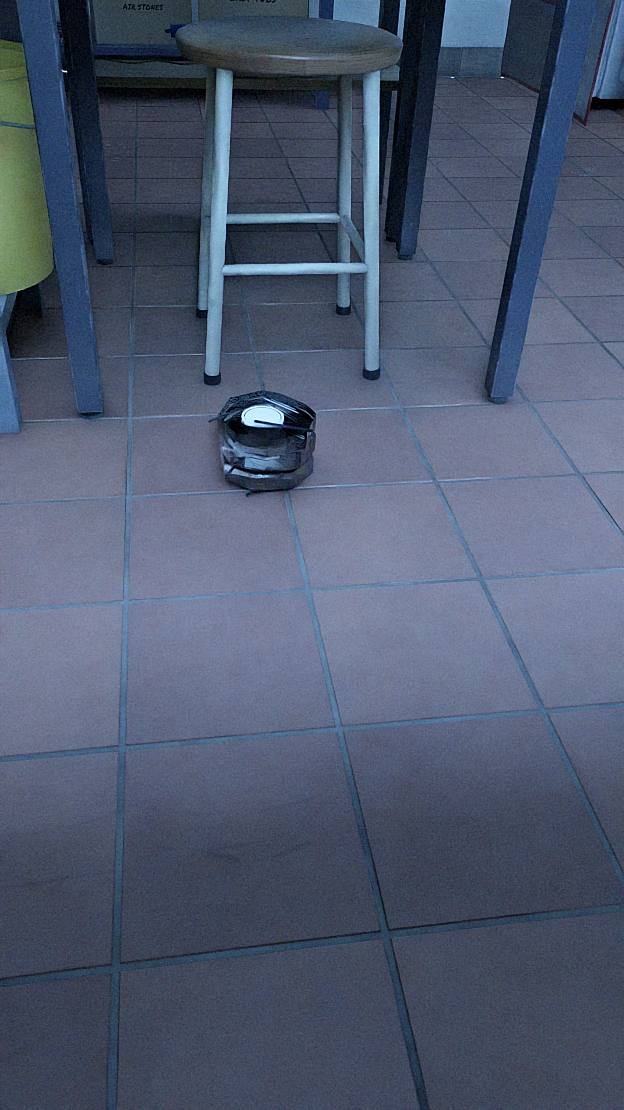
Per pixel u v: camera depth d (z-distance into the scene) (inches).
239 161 92.00
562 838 28.70
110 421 48.83
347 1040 23.55
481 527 42.17
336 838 28.37
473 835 28.64
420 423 49.93
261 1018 23.91
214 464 45.74
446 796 29.81
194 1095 22.40
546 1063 23.31
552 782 30.44
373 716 32.49
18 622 35.80
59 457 45.71
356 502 43.46
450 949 25.61
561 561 40.29
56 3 120.33
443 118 111.03
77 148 66.03
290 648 35.16
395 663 34.71
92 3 105.34
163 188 83.55
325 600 37.55
